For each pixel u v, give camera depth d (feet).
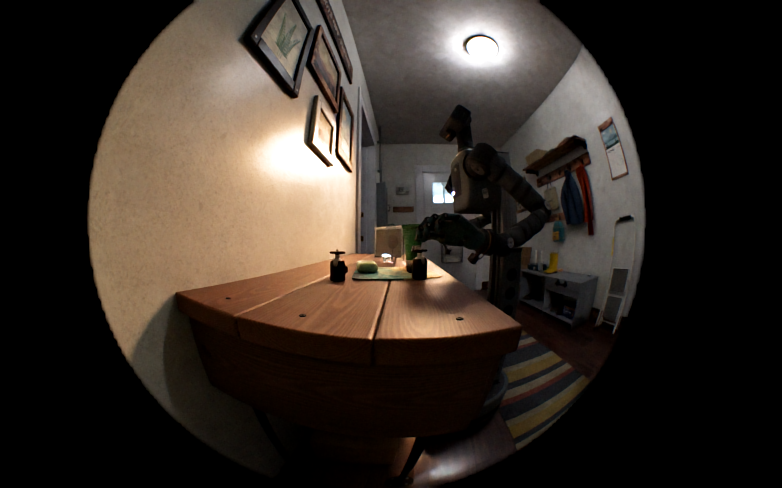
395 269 1.958
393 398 0.567
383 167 12.563
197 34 0.494
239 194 1.255
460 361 0.494
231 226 1.177
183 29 0.339
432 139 11.665
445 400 0.537
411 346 0.522
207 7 0.370
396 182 12.376
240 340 0.667
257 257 1.445
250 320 0.602
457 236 1.614
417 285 1.261
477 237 1.497
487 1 2.237
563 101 4.455
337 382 0.601
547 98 5.498
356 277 1.539
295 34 1.596
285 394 0.620
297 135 2.075
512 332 0.478
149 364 0.305
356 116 5.194
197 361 0.672
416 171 12.216
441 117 9.169
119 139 0.289
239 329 0.601
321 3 1.958
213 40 0.662
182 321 0.674
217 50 0.745
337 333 0.580
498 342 0.482
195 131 0.806
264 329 0.586
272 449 0.813
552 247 6.675
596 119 2.802
